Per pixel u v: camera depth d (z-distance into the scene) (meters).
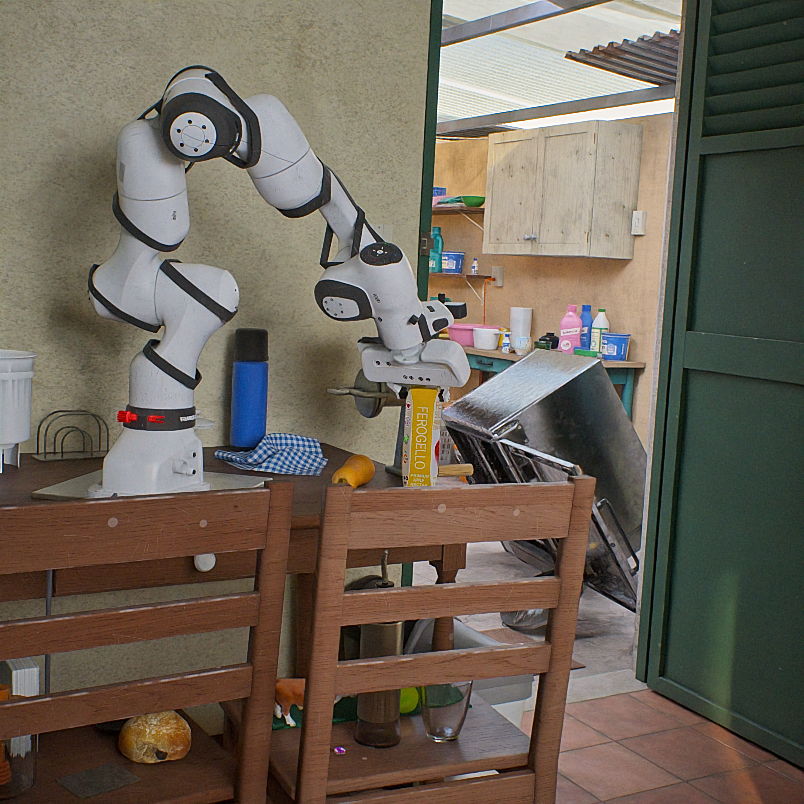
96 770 1.565
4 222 2.242
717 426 3.019
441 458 7.075
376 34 2.589
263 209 2.507
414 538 1.500
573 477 1.586
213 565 1.780
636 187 5.700
